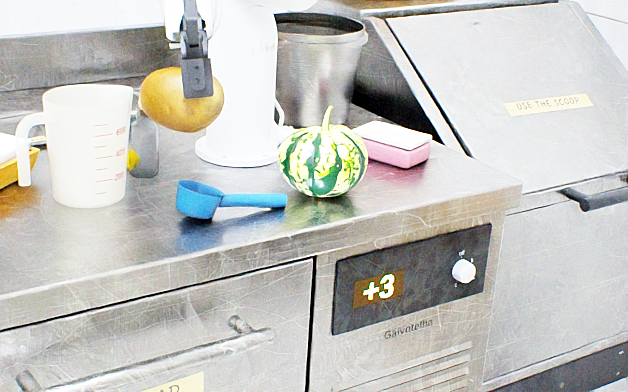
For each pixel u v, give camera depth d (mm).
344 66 1582
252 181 1382
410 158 1452
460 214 1392
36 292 1064
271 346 1293
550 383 1860
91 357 1144
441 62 1768
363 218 1293
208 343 1171
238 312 1243
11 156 1302
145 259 1141
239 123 1420
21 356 1093
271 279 1255
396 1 1879
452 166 1483
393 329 1426
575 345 1872
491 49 1844
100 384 1090
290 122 1607
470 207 1398
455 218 1389
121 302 1147
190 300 1196
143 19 1838
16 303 1055
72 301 1092
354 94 1842
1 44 1664
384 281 1375
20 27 1715
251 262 1213
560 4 2016
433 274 1427
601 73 1925
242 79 1397
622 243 1847
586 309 1853
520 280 1716
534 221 1685
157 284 1147
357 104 1837
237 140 1429
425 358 1484
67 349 1123
